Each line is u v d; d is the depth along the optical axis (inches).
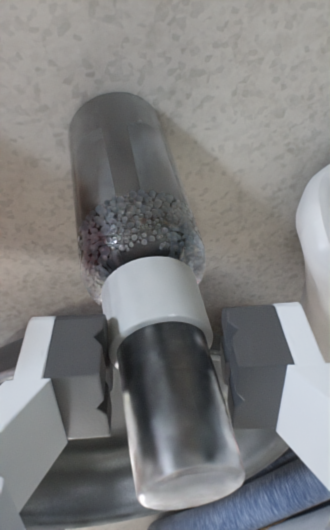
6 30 4.91
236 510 14.78
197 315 3.68
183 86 5.67
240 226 7.54
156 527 17.00
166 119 5.96
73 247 7.27
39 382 3.10
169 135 6.13
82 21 4.97
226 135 6.27
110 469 12.67
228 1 5.06
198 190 6.87
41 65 5.22
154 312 3.57
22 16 4.84
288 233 7.84
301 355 3.17
